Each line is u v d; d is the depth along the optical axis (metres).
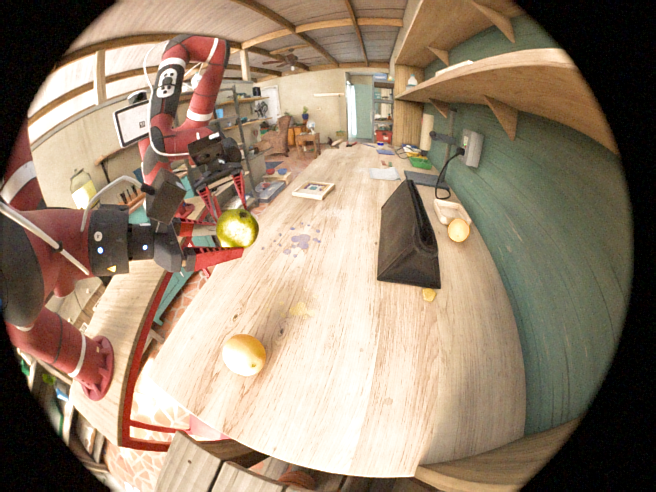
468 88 0.231
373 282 0.381
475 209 0.506
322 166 0.950
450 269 0.384
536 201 0.215
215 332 0.310
